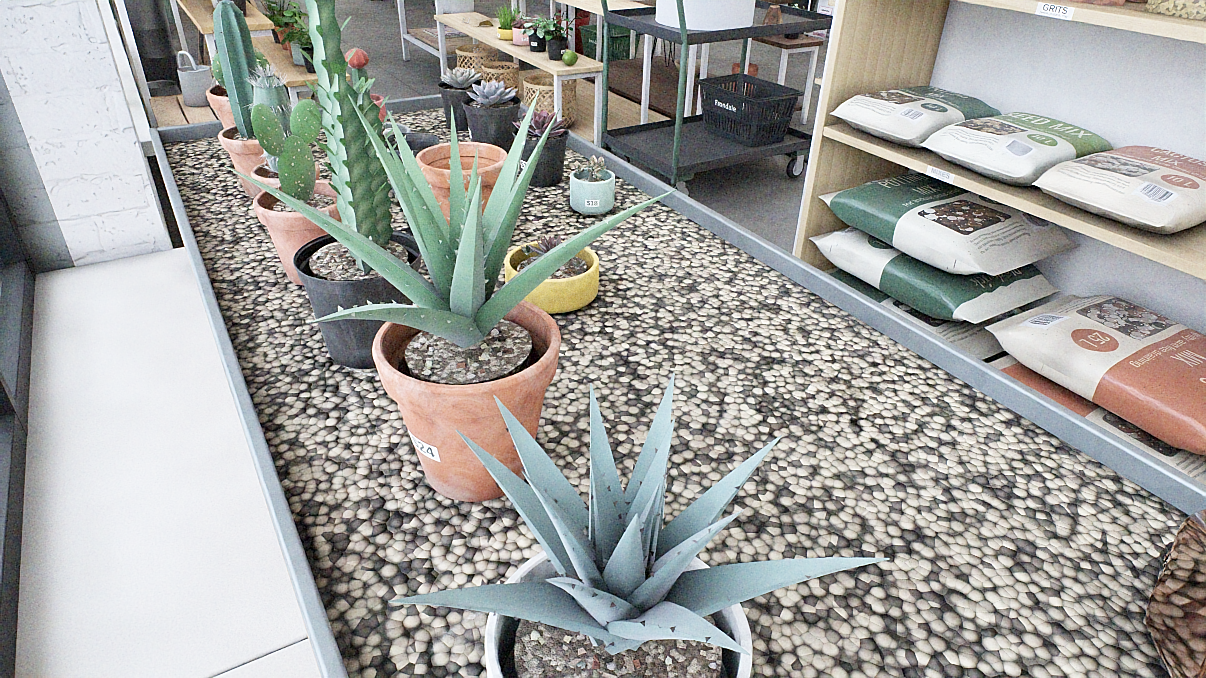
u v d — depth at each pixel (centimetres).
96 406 100.7
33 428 96.6
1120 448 60.5
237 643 71.1
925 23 209.8
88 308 121.9
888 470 60.7
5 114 119.5
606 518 37.3
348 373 70.4
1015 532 55.4
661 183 107.1
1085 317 176.3
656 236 97.5
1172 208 143.0
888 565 52.5
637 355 74.0
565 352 74.2
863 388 70.2
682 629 31.9
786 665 45.8
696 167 311.5
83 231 132.4
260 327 76.9
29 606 74.1
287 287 84.0
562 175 113.1
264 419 64.5
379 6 723.0
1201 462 156.7
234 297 81.9
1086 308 179.5
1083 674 45.7
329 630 44.5
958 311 187.7
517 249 83.7
